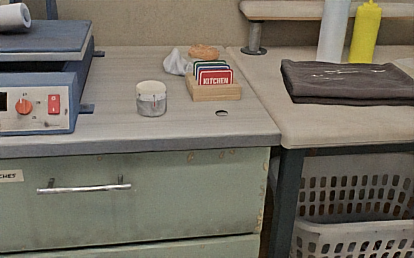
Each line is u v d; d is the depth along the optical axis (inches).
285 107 37.08
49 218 33.70
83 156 31.83
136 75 42.92
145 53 49.81
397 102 38.02
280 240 39.09
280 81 43.00
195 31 53.44
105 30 51.57
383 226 45.25
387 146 36.62
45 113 30.73
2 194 32.10
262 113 35.75
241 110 36.13
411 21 57.73
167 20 52.27
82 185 32.89
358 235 46.61
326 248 56.86
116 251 36.22
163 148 31.60
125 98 37.48
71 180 32.55
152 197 34.44
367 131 33.95
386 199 61.36
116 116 34.10
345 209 61.12
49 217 33.66
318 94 37.11
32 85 30.84
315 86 38.67
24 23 35.48
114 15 50.98
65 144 30.17
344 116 35.86
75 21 41.75
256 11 47.85
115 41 52.34
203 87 37.15
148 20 51.90
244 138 32.38
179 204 35.18
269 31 55.03
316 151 35.62
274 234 39.31
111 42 52.31
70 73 33.06
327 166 58.65
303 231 46.52
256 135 32.44
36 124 30.56
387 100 37.88
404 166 59.61
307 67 44.01
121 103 36.46
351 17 50.07
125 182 33.41
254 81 42.76
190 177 34.21
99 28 51.35
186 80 40.23
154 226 35.74
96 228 34.86
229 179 34.92
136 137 31.04
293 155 35.22
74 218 34.08
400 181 60.20
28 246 34.52
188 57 49.06
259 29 50.60
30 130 30.47
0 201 32.32
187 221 36.08
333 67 44.03
